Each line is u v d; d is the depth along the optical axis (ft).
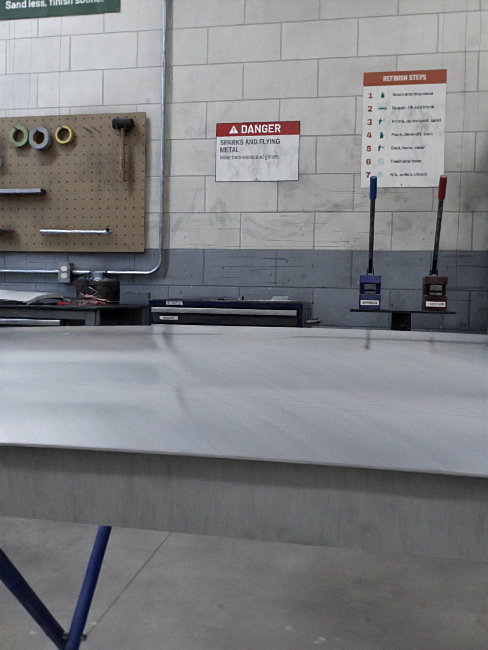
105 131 11.611
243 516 1.403
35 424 1.468
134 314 11.519
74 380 1.808
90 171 11.696
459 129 10.537
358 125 10.842
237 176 11.259
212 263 11.417
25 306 9.560
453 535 1.318
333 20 10.852
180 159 11.454
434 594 6.718
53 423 1.468
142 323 11.480
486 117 10.450
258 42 11.107
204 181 11.386
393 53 10.688
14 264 12.149
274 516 1.389
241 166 11.238
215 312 9.538
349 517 1.355
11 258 12.156
